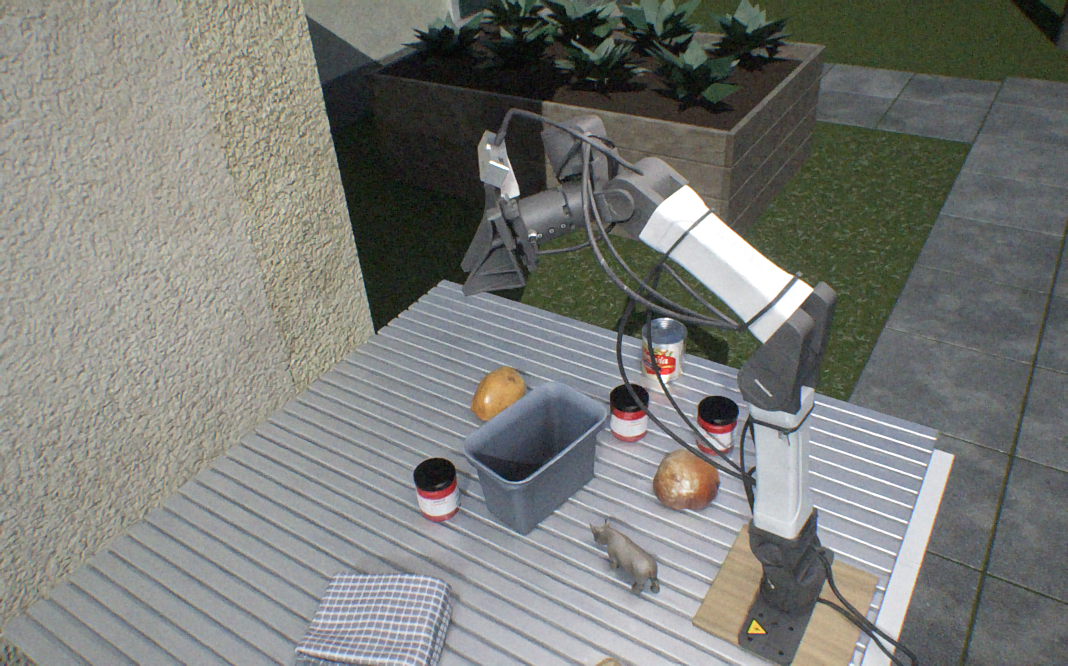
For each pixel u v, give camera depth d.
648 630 1.085
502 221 0.913
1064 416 2.605
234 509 1.311
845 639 1.044
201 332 1.407
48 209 1.128
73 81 1.109
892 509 1.222
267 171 1.432
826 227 3.680
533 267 0.970
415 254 3.731
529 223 0.948
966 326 3.017
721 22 3.746
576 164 0.922
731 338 3.060
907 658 1.973
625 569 1.124
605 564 1.176
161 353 1.350
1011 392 2.711
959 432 2.577
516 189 0.937
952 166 4.087
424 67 4.328
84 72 1.118
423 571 1.187
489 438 1.228
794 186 4.026
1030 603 2.073
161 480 1.422
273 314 1.537
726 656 1.048
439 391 1.519
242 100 1.348
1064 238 3.471
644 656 1.054
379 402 1.509
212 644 1.111
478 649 1.078
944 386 2.757
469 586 1.161
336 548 1.232
